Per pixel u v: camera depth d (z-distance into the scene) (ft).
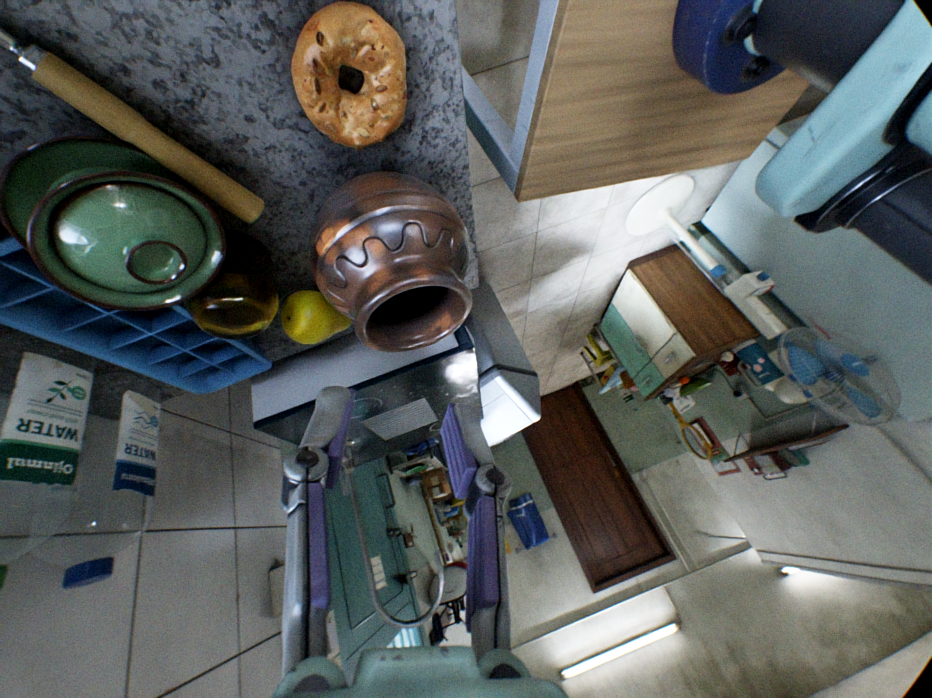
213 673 1.754
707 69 1.029
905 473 5.282
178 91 0.794
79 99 0.705
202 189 0.892
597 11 0.939
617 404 14.210
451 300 1.058
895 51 0.696
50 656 1.211
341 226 0.884
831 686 9.954
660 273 7.488
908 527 5.502
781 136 5.302
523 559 12.190
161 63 0.749
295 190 1.073
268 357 1.729
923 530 5.316
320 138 0.973
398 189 0.909
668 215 6.187
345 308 1.022
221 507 2.186
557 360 11.747
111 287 0.831
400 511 6.458
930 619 10.284
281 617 2.352
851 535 6.437
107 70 0.733
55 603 1.274
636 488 12.724
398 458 7.996
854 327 5.275
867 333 5.152
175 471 1.952
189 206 0.857
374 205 0.875
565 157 1.310
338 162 1.046
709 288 7.188
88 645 1.322
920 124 0.735
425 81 0.942
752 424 7.651
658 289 7.319
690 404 9.432
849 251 5.009
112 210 0.736
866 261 4.872
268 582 2.351
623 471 13.105
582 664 10.678
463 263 1.045
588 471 13.467
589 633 11.077
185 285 0.955
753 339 6.658
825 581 10.997
